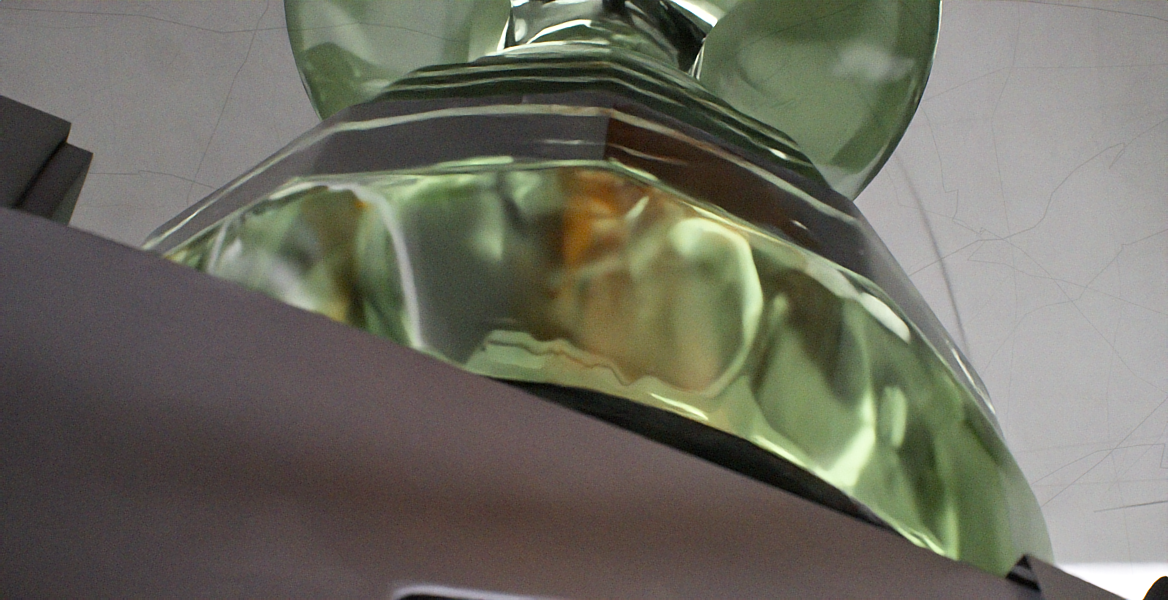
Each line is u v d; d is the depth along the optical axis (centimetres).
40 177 17.3
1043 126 30.6
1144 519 32.9
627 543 10.8
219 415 10.5
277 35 30.7
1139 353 31.9
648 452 12.1
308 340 11.7
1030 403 32.3
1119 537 33.0
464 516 10.4
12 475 9.3
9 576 8.5
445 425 11.3
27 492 9.2
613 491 11.4
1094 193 31.0
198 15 30.7
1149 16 29.9
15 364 10.2
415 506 10.3
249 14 30.6
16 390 10.0
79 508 9.2
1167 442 32.4
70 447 9.6
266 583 9.1
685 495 11.7
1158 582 19.4
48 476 9.3
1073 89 30.4
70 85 31.2
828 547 11.9
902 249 31.4
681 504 11.6
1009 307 31.7
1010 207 31.1
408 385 11.7
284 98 31.1
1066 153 30.8
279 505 9.8
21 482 9.2
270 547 9.4
